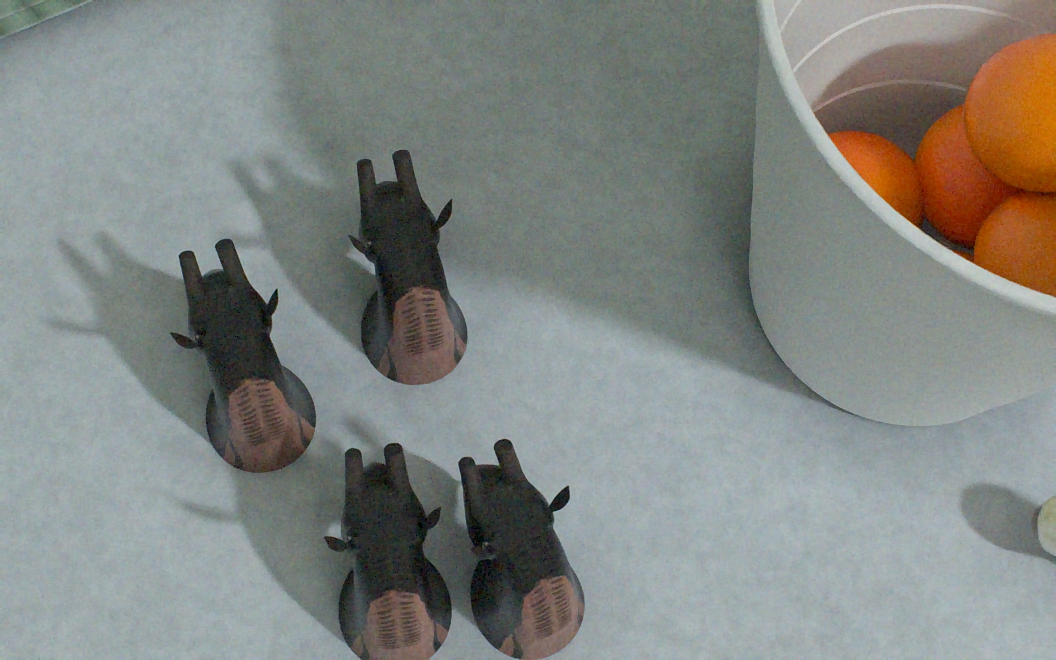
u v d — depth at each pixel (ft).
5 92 2.758
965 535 2.571
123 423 2.556
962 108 2.530
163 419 2.563
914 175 2.548
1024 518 2.586
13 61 2.780
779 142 1.974
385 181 2.478
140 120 2.753
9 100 2.753
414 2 2.874
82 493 2.513
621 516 2.557
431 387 2.613
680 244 2.728
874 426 2.630
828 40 2.459
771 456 2.601
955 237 2.543
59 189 2.697
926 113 2.721
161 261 2.661
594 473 2.579
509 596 2.286
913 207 2.533
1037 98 2.238
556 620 2.327
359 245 2.360
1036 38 2.302
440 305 2.451
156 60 2.797
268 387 2.362
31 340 2.598
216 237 2.683
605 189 2.758
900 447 2.619
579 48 2.856
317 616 2.463
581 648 2.476
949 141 2.497
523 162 2.771
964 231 2.515
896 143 2.800
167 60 2.798
